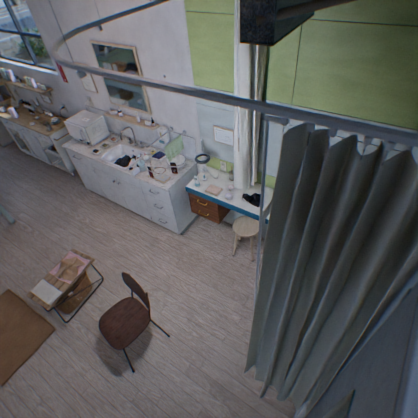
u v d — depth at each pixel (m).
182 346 2.739
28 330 2.976
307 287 0.865
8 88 4.874
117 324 2.478
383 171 0.498
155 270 3.350
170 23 2.362
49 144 4.648
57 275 2.906
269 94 2.250
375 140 2.021
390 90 1.780
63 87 3.897
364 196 0.613
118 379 2.591
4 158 5.301
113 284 3.270
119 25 2.675
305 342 0.992
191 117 2.908
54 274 2.942
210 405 2.395
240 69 1.934
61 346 2.839
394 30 1.589
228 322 2.858
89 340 2.856
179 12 2.256
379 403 0.466
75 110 4.106
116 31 2.741
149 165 3.325
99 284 3.272
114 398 2.491
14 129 4.715
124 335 2.404
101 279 3.329
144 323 2.457
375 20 1.607
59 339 2.889
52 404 2.501
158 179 3.104
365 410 0.524
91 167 3.760
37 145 4.610
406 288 0.599
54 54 0.851
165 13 2.330
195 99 2.728
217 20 2.109
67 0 2.841
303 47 1.901
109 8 2.614
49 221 4.061
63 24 3.096
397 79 1.724
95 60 3.177
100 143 3.746
